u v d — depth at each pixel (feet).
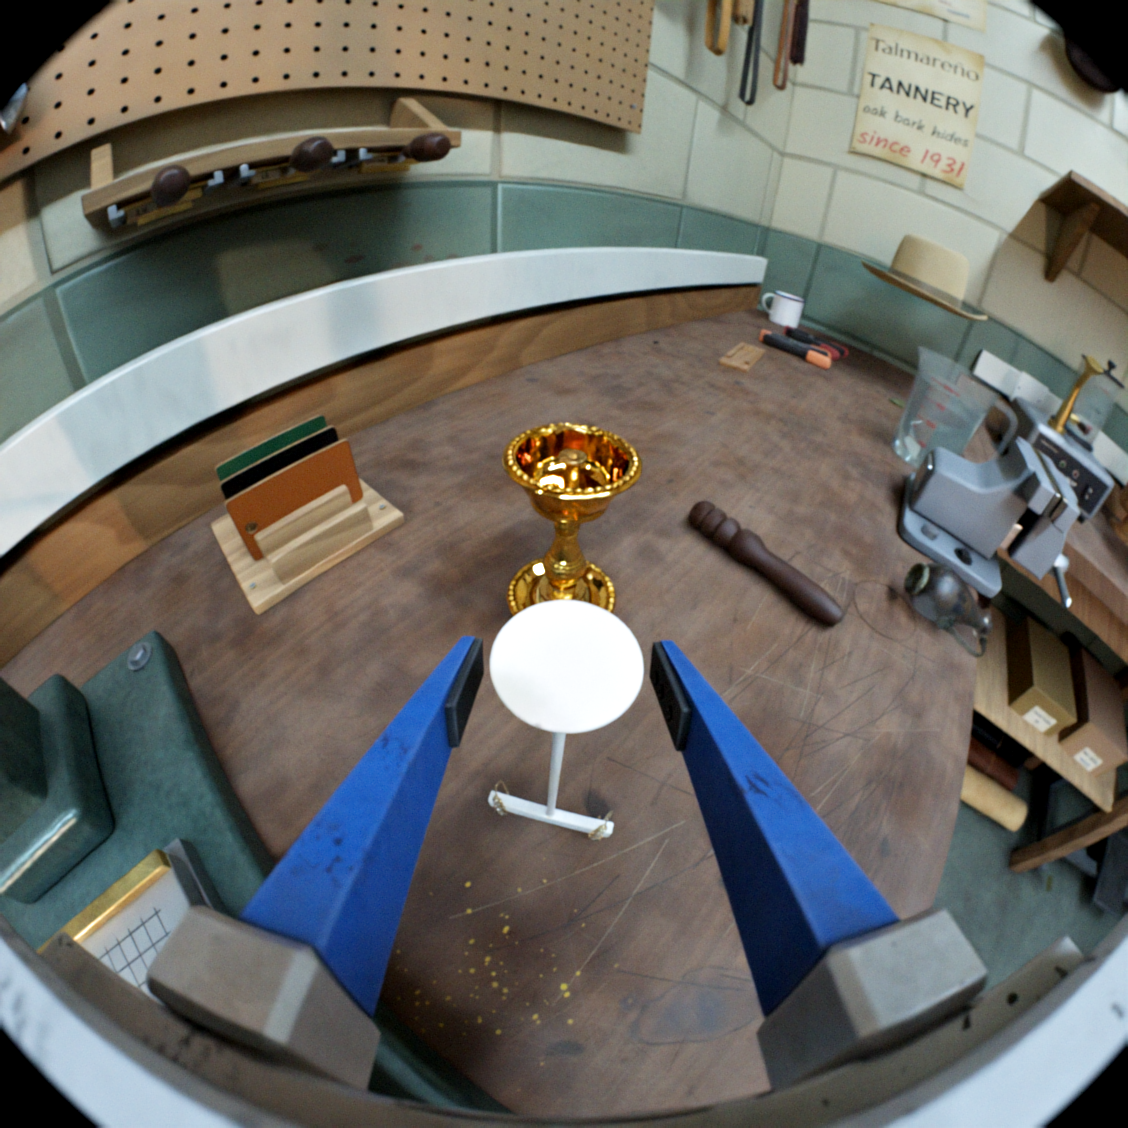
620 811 0.626
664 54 1.179
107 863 0.339
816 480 1.351
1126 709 2.154
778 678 0.810
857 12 1.058
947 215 1.908
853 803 0.625
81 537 0.718
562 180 1.403
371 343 1.178
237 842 0.441
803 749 0.703
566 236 1.617
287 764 0.616
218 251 0.727
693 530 1.107
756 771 0.190
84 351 0.567
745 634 0.884
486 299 1.411
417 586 0.916
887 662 0.844
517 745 0.694
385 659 0.785
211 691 0.681
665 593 0.950
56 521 0.659
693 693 0.272
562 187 1.432
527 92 0.952
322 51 0.479
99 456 0.670
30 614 0.619
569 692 0.238
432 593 0.906
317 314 0.987
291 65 0.461
